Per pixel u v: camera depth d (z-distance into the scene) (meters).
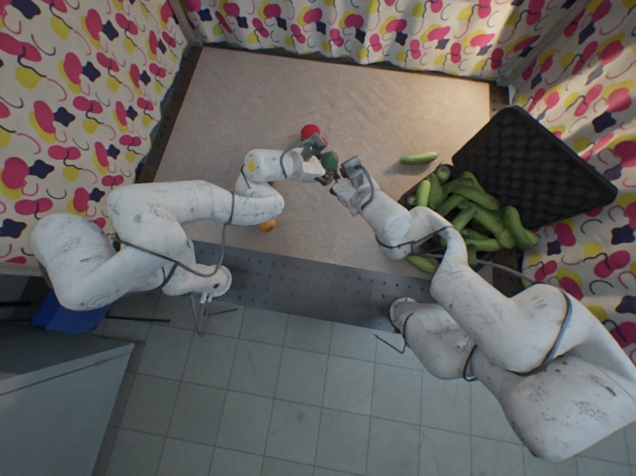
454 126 1.102
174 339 1.663
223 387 1.586
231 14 1.089
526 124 0.677
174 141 1.089
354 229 0.979
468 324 0.363
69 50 0.725
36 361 1.075
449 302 0.392
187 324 1.687
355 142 1.083
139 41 0.954
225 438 1.513
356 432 1.517
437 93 1.150
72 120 0.777
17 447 0.971
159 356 1.636
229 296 0.914
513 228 0.800
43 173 0.715
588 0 0.817
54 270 0.336
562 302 0.316
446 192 0.866
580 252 0.740
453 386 1.580
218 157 1.067
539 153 0.690
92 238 0.373
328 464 1.475
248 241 0.968
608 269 0.660
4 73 0.606
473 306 0.360
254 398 1.568
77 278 0.330
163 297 1.735
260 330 1.675
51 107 0.716
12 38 0.599
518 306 0.338
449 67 1.158
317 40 1.161
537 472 1.460
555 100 0.920
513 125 0.705
